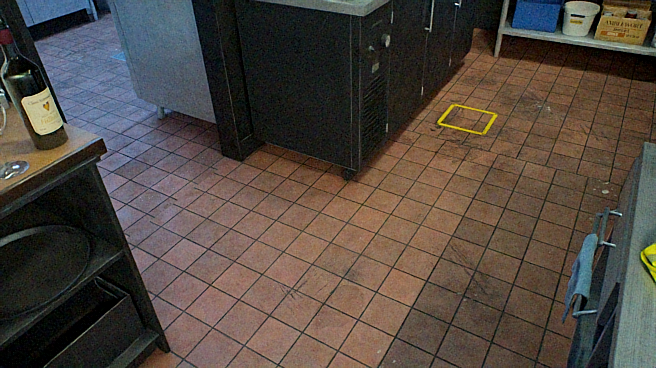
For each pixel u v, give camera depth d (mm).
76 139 1151
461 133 2808
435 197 2336
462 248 2049
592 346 1316
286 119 2440
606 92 3154
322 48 2083
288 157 2672
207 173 2576
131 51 2807
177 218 2283
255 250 2088
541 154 2600
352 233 2151
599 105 3016
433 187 2401
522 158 2577
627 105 3002
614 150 2605
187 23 2428
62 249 1385
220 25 2200
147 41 2678
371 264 1995
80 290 1659
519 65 3554
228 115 2491
